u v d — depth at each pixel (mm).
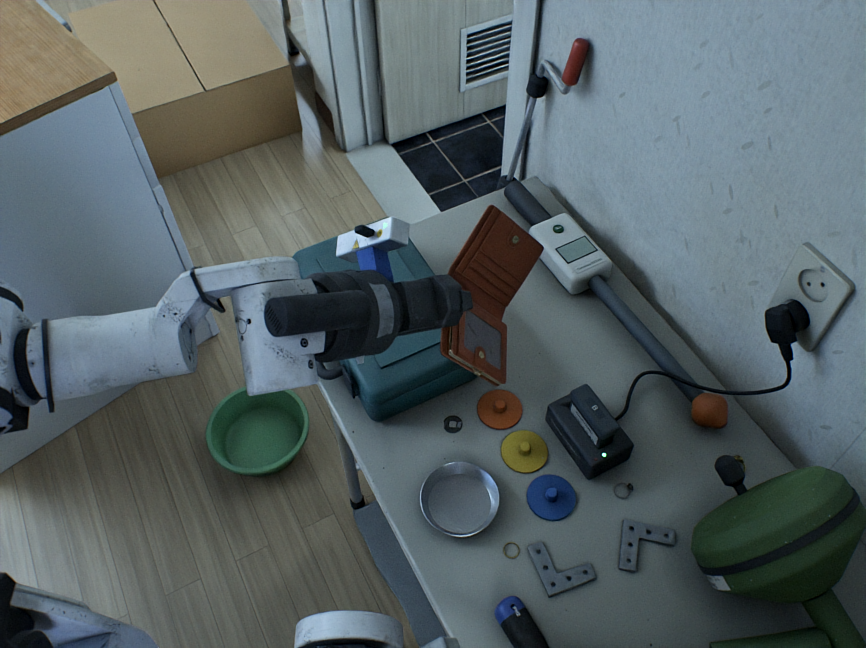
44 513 1723
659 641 859
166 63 2310
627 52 1001
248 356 699
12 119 1313
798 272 866
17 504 1737
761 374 1009
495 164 2382
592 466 944
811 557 752
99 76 1376
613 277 1171
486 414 1028
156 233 1672
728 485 902
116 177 1520
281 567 1644
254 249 2185
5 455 1756
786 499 782
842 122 750
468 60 2535
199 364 1955
